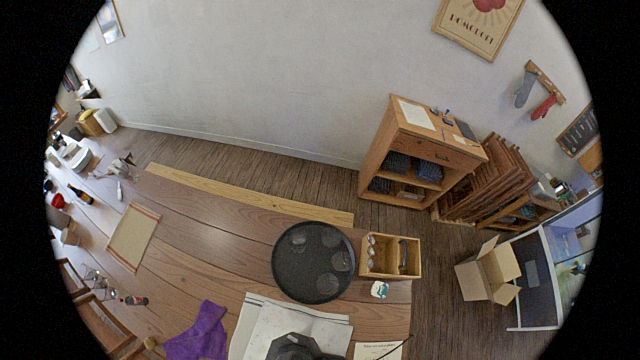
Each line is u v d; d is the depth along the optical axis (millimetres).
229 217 711
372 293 558
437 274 1331
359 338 488
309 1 731
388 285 622
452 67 863
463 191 1718
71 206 463
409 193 1585
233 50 1032
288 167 1864
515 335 818
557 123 734
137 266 471
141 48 906
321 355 426
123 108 1611
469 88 931
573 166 909
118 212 579
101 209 549
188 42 945
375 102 1256
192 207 704
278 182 1737
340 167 1954
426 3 602
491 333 907
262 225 716
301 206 1130
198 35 906
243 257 622
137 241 531
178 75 1209
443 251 1476
